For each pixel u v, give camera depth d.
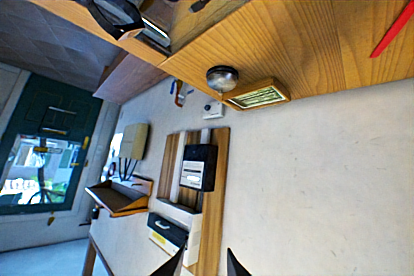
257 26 0.256
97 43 1.478
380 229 0.322
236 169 0.611
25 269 1.551
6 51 1.665
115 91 1.584
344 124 0.416
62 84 2.349
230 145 0.661
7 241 1.792
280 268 0.427
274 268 0.436
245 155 0.600
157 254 0.791
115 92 1.608
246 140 0.615
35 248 1.933
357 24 0.229
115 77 1.303
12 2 1.068
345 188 0.381
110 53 1.615
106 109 2.750
